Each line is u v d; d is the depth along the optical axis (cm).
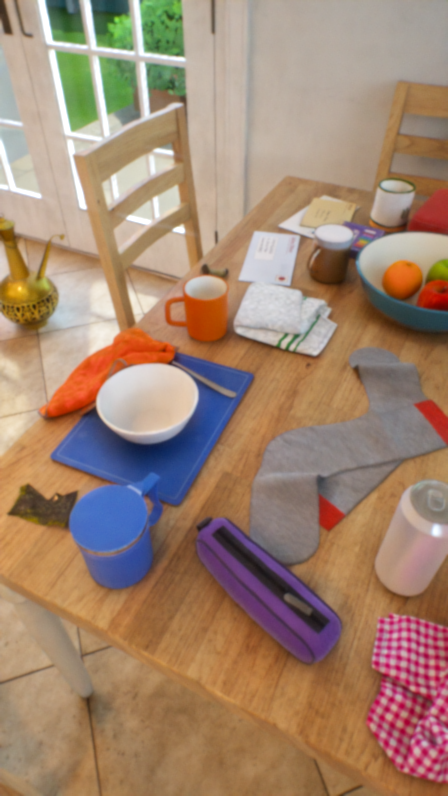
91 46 195.1
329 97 168.8
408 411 83.1
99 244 124.4
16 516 70.1
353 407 84.4
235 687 55.3
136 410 81.7
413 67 153.6
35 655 129.7
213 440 78.7
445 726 51.1
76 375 88.4
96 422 81.3
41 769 113.2
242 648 58.1
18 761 114.2
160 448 77.6
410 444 78.3
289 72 169.4
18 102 225.2
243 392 86.0
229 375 88.9
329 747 51.5
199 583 63.4
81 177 113.8
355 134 172.5
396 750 50.6
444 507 53.2
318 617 54.5
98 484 73.8
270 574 58.3
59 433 80.5
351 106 167.6
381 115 165.5
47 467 75.9
